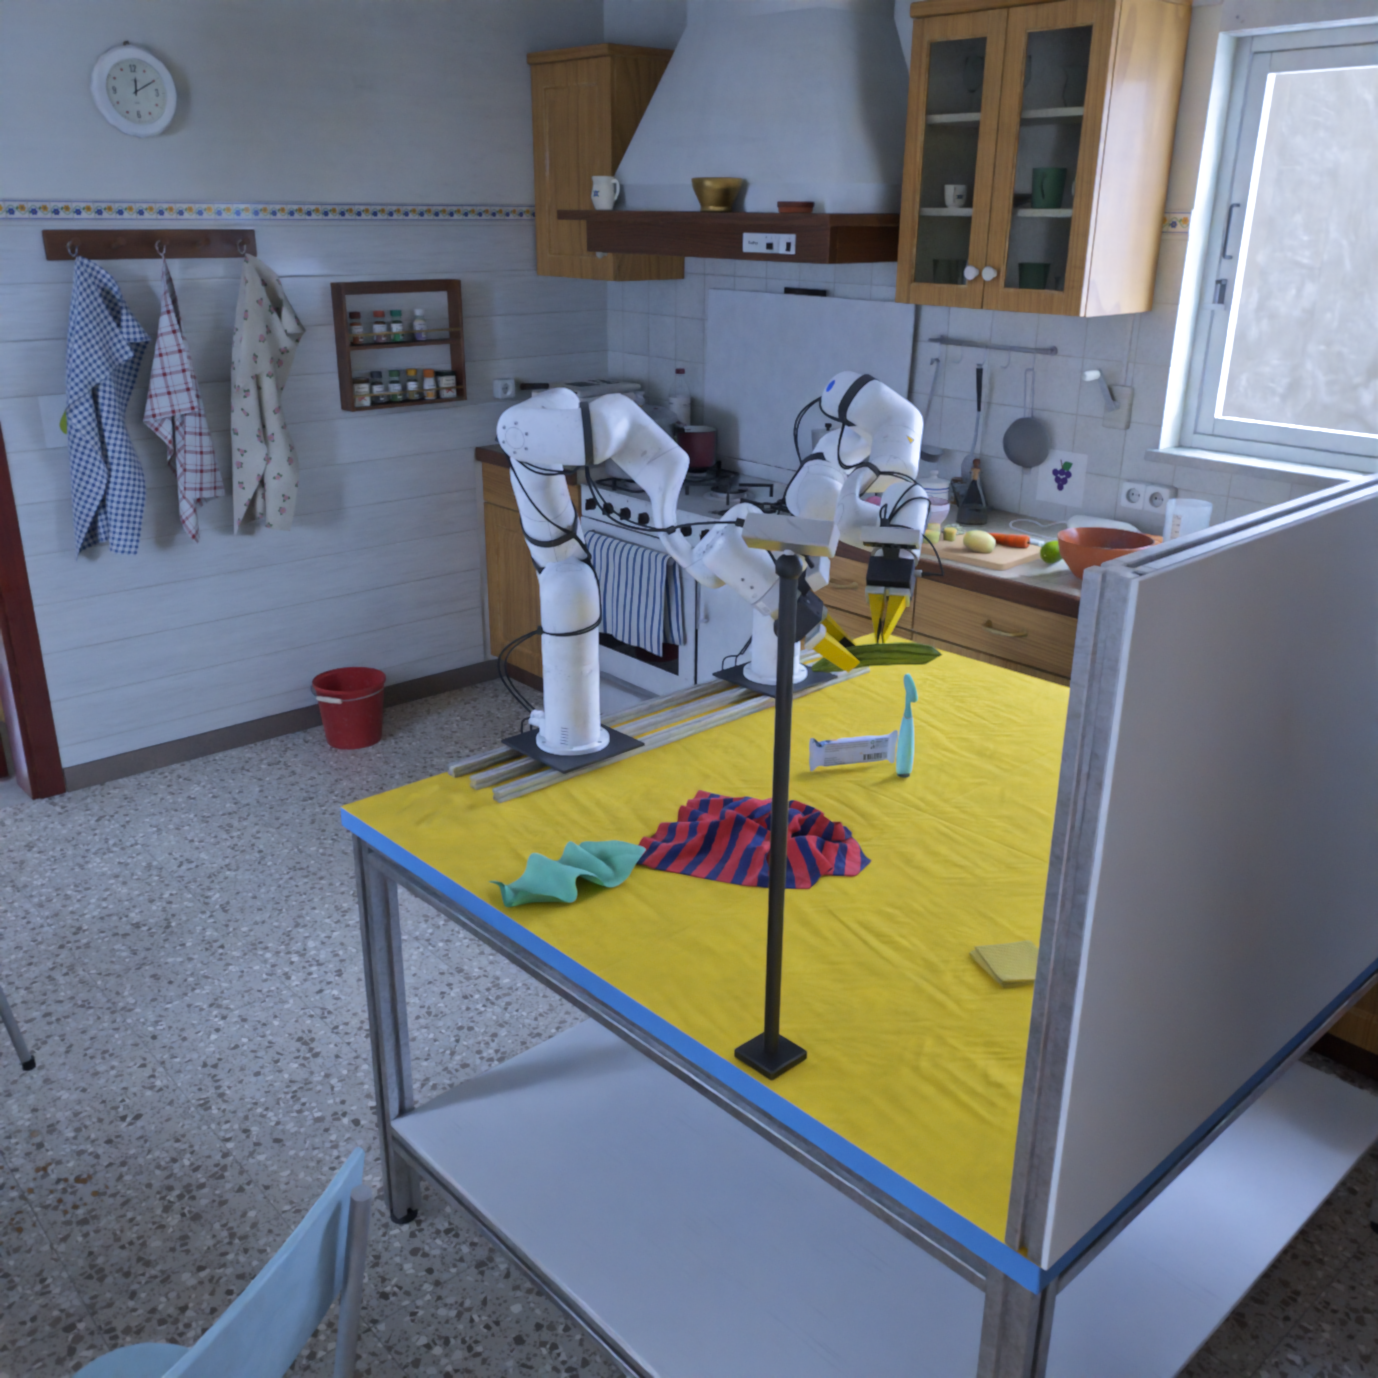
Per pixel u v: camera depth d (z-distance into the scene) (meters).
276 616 4.294
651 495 1.959
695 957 1.652
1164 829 1.096
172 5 3.607
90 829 3.755
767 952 1.406
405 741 4.383
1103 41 2.865
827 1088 1.410
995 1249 1.213
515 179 4.460
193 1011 2.918
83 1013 2.909
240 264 3.910
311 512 4.277
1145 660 0.987
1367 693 1.366
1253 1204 2.057
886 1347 1.793
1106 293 3.097
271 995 2.978
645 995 1.572
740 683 2.525
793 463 4.239
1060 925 1.077
